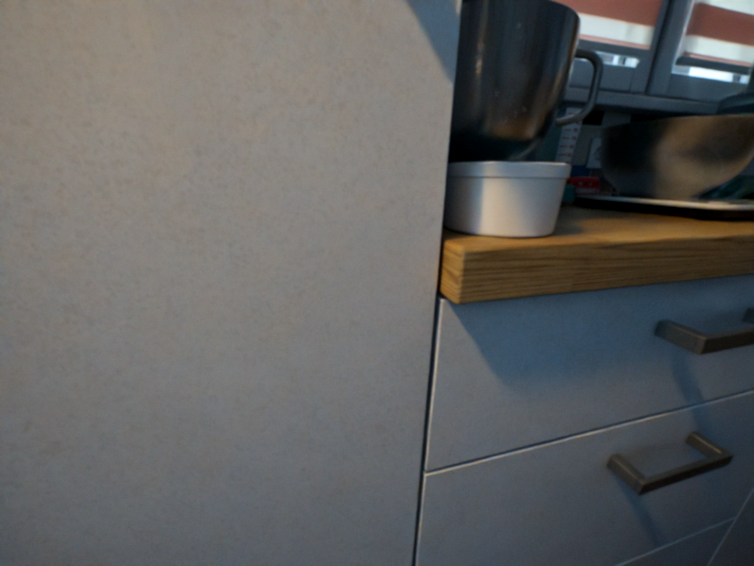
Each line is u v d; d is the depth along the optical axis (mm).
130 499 200
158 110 139
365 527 272
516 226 208
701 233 246
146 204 150
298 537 254
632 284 232
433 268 204
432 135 175
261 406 204
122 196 146
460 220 225
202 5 131
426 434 260
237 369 190
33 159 133
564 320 253
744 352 348
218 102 144
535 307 240
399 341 216
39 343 157
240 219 163
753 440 435
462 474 284
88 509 195
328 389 213
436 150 179
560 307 247
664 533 459
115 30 127
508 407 271
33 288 148
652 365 308
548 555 383
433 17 156
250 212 163
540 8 288
